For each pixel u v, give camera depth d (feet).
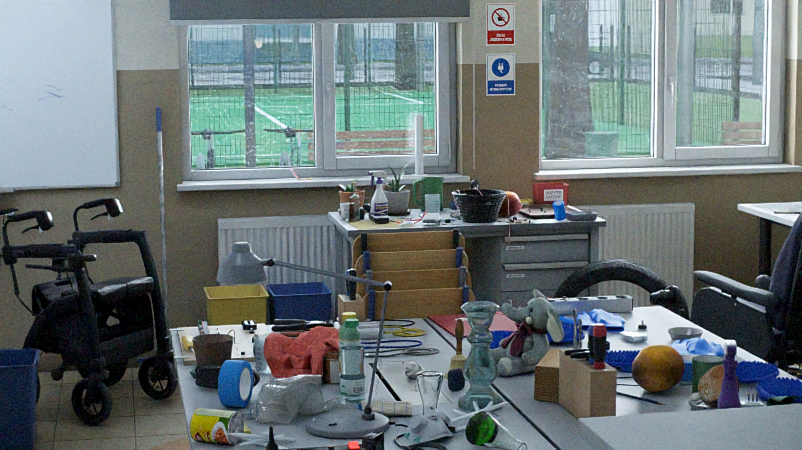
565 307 15.821
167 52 23.624
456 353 13.157
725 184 25.695
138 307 21.999
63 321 20.887
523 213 23.164
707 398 11.548
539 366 12.290
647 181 25.420
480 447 11.038
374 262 16.110
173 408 21.617
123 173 23.749
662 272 25.357
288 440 11.204
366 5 24.060
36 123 23.346
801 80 25.703
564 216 22.596
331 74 24.501
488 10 24.498
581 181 25.199
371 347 14.350
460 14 24.368
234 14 23.685
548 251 22.613
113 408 21.642
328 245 24.202
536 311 13.343
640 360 12.509
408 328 15.184
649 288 21.578
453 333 14.881
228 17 23.673
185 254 24.108
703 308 18.662
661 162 25.855
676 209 25.231
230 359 13.286
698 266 25.804
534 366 13.281
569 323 15.324
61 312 20.757
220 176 24.455
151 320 21.926
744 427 4.925
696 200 25.634
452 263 16.284
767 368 12.930
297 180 24.314
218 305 22.695
